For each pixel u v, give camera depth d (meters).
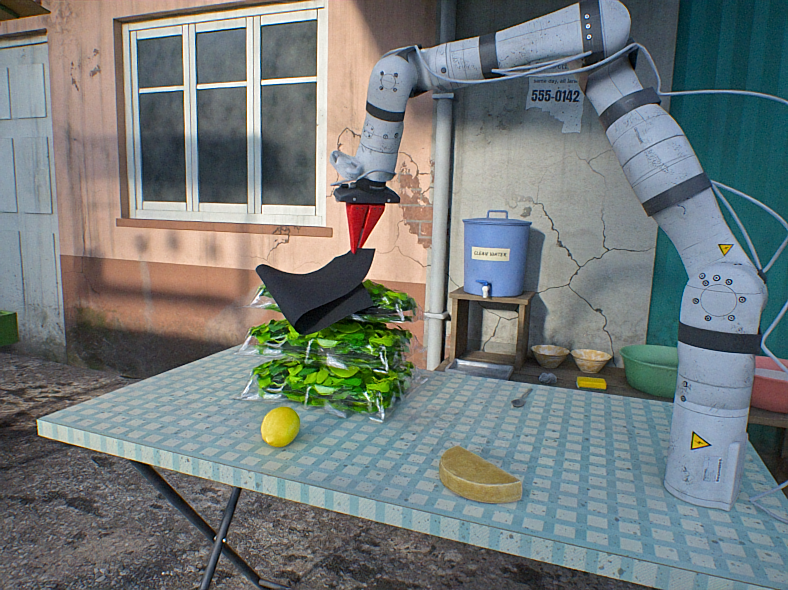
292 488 0.766
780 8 2.017
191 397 1.077
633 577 0.614
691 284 0.707
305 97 2.783
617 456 0.871
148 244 3.179
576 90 2.247
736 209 2.164
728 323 0.678
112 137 3.164
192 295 3.110
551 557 0.645
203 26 2.922
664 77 2.128
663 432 0.973
